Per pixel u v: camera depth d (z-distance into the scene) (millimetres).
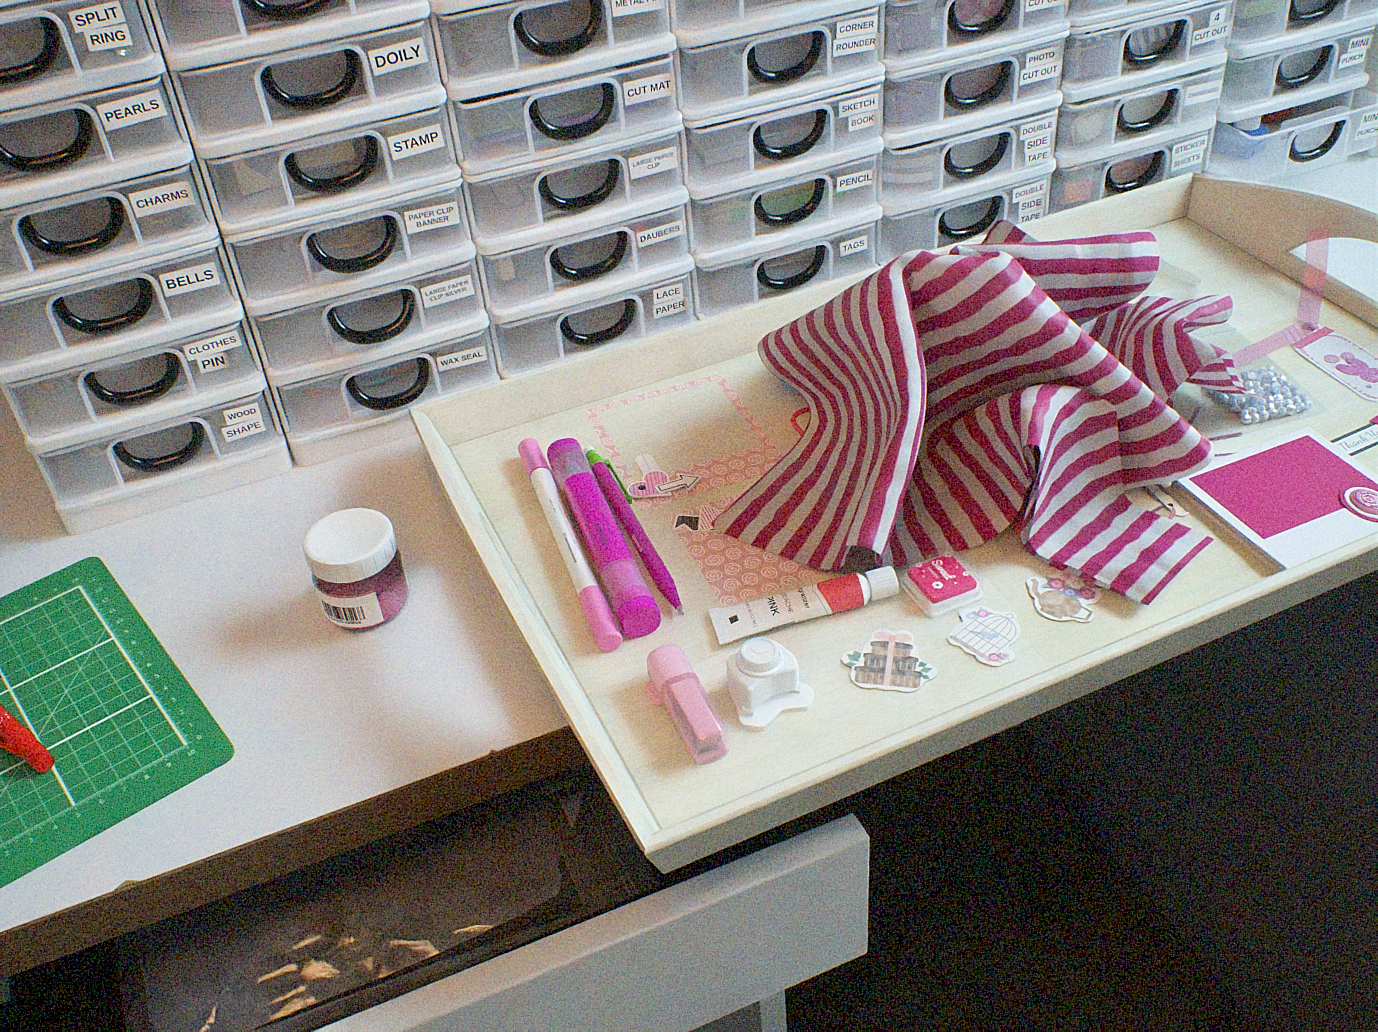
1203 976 1275
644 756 557
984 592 618
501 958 556
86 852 551
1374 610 917
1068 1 788
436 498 717
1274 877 1119
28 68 577
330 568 614
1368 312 766
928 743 535
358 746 585
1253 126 899
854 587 607
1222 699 1111
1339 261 838
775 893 585
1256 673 1058
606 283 758
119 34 582
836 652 595
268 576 678
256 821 557
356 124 649
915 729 529
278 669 625
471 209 712
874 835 1429
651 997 592
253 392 708
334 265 683
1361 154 948
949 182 823
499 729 587
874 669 584
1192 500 657
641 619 605
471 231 720
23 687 624
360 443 753
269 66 625
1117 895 1351
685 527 669
